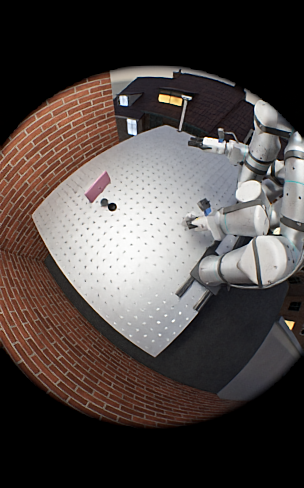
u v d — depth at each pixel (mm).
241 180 431
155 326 537
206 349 1145
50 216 651
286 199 180
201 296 585
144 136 906
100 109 555
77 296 1239
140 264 611
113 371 699
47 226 632
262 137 174
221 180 797
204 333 1206
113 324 527
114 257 612
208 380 988
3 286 439
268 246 195
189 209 705
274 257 179
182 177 770
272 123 100
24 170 477
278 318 1196
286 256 171
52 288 1083
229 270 361
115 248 624
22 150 348
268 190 450
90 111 516
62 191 704
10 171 366
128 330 524
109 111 627
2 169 289
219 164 853
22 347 275
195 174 788
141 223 665
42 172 641
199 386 956
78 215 660
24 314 490
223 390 889
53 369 333
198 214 700
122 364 869
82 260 597
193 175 791
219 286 566
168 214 687
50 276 1218
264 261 206
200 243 655
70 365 469
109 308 547
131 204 692
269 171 353
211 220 384
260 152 229
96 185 627
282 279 173
